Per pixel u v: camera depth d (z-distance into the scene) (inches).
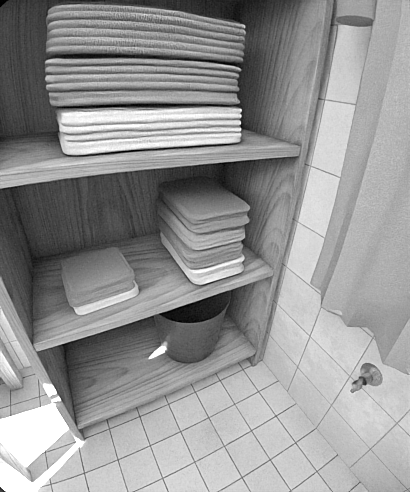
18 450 27.32
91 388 31.59
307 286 29.32
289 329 33.66
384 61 13.92
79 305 22.86
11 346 34.10
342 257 18.93
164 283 27.42
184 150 19.44
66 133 16.45
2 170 14.28
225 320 42.40
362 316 18.75
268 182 28.25
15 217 24.52
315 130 24.05
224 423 32.80
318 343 29.52
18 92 21.63
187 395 35.75
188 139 19.89
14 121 22.59
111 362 34.93
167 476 27.28
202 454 29.53
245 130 28.94
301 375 33.30
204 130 20.11
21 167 14.78
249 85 27.41
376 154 15.13
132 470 27.48
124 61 15.56
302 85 21.63
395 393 21.76
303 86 21.57
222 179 36.30
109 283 23.57
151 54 16.06
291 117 23.56
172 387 32.60
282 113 24.38
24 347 19.69
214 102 19.23
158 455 29.11
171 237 28.58
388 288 16.90
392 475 22.59
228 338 39.48
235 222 25.62
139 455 28.93
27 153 17.50
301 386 33.71
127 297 25.17
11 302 17.54
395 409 21.92
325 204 24.96
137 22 14.83
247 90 27.88
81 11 13.20
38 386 34.75
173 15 15.49
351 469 27.83
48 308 23.50
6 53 19.60
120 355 35.95
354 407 26.30
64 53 14.02
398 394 21.50
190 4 24.47
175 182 30.53
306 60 20.60
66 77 14.54
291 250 30.38
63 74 14.51
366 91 15.32
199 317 41.66
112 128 16.75
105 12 13.75
